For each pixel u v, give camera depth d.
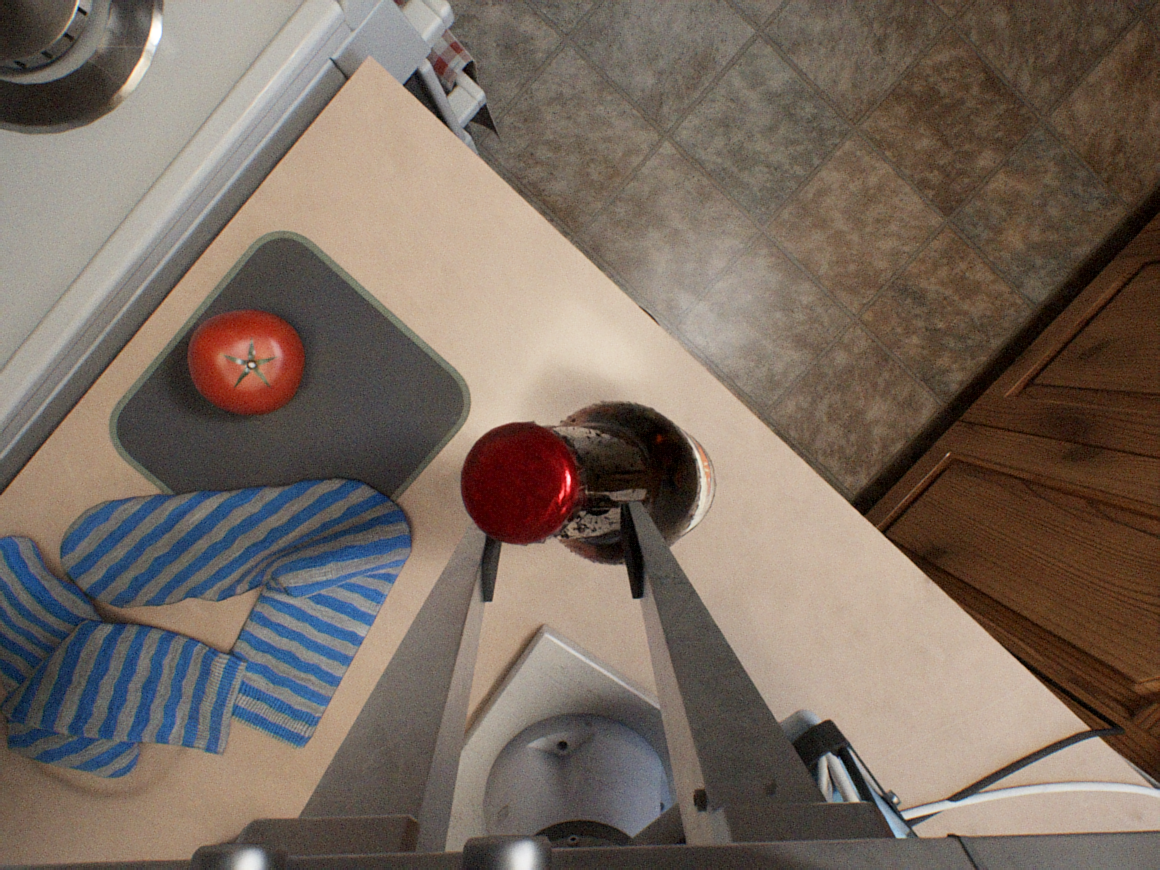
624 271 1.312
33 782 0.478
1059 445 0.973
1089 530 0.823
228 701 0.456
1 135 0.410
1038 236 1.318
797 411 1.350
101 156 0.412
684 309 1.322
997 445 1.089
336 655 0.463
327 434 0.449
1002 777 0.484
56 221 0.416
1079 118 1.293
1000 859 0.057
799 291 1.322
